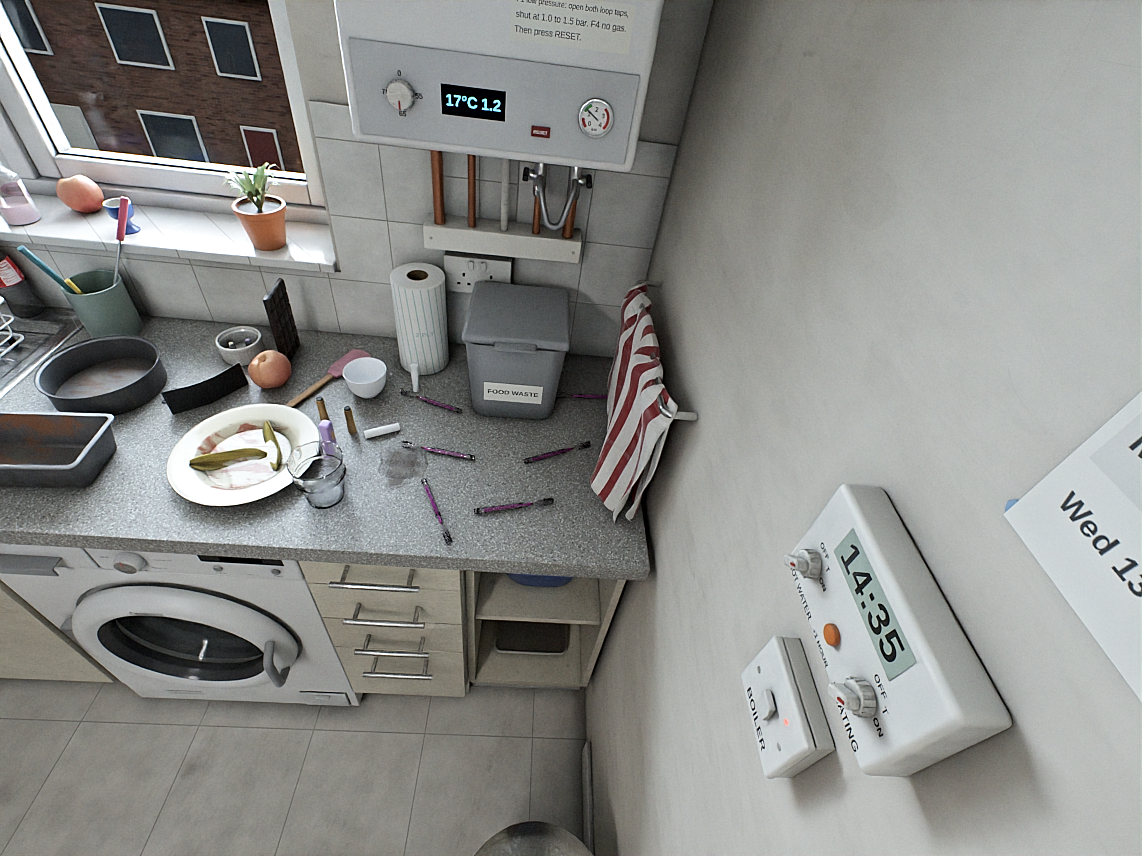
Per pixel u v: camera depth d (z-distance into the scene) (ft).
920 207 1.161
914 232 1.174
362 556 2.896
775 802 1.558
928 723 0.898
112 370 3.651
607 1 2.068
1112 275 0.764
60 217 3.858
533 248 3.528
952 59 1.103
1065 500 0.800
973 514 0.964
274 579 3.357
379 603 3.515
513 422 3.723
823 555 1.240
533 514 3.172
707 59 2.845
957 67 1.088
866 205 1.354
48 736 4.540
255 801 4.376
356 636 3.851
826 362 1.478
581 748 4.917
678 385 2.893
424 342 3.782
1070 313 0.819
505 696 5.170
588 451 3.599
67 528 2.781
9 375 3.510
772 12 2.041
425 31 2.134
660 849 2.563
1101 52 0.805
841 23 1.542
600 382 4.154
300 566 3.266
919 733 0.916
